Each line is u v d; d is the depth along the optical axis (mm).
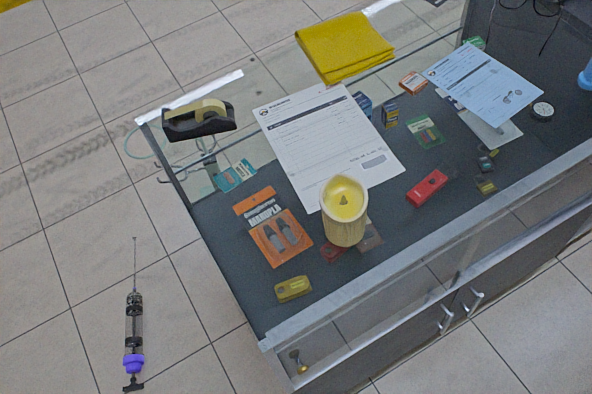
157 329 1820
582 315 1700
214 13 2722
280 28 2604
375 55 1121
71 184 2205
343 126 1050
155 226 2050
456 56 1122
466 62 1110
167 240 2010
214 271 1919
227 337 1780
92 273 1965
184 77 2484
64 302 1912
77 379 1754
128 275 1945
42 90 2536
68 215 2120
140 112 2390
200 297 1869
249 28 2628
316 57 1134
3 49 2734
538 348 1658
